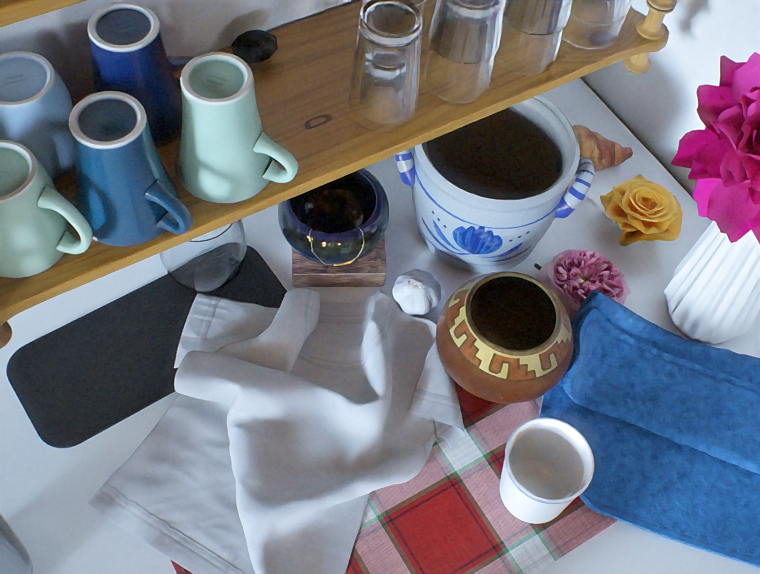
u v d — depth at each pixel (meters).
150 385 0.943
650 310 1.048
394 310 1.010
